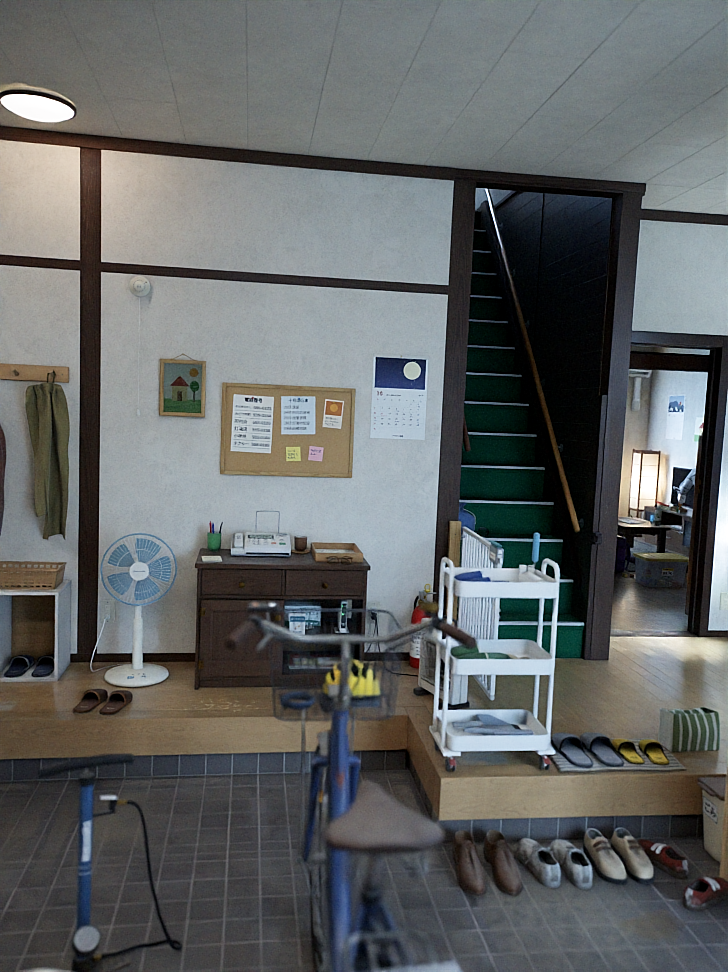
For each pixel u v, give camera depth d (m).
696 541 5.375
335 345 4.334
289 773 3.708
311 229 4.259
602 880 2.965
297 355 4.311
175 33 2.914
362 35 2.861
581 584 4.778
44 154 4.047
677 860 3.002
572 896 2.858
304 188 4.234
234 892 2.795
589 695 4.115
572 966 2.501
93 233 4.108
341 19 2.753
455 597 4.524
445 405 4.447
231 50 3.027
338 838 1.390
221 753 3.636
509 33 2.805
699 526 5.345
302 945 2.538
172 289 4.191
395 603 4.518
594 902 2.829
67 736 3.533
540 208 5.724
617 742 3.410
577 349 4.996
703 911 2.814
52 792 3.453
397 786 3.621
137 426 4.232
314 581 3.984
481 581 3.144
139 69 3.240
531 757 3.335
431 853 3.088
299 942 2.554
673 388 9.725
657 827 3.275
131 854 3.007
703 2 2.568
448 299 4.393
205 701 3.806
